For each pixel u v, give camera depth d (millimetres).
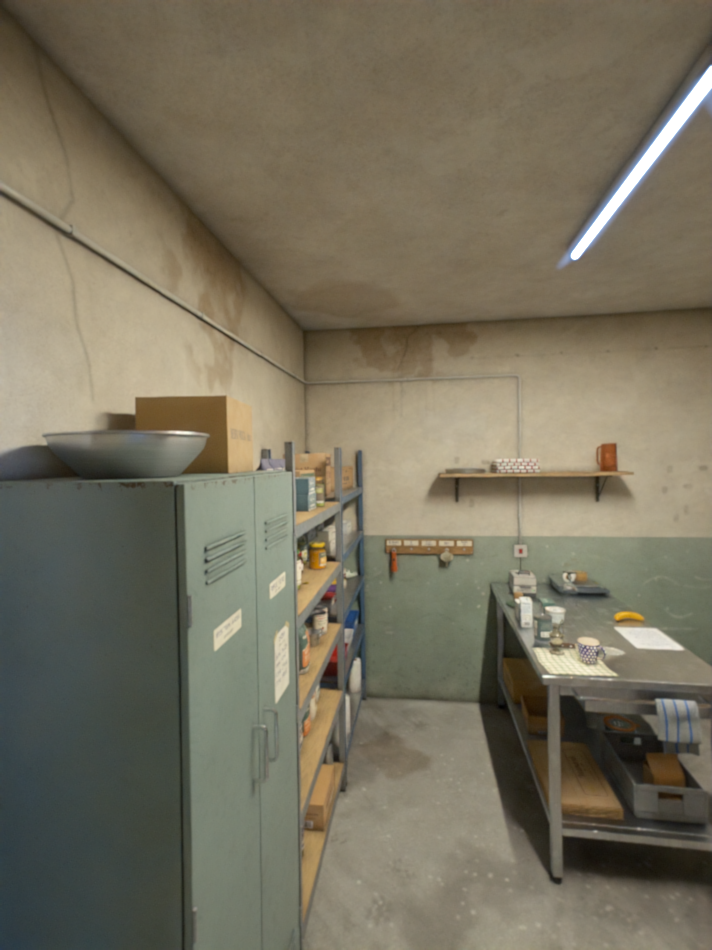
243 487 1271
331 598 2902
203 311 2093
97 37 1206
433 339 3742
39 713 1011
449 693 3820
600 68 1324
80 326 1342
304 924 1871
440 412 3754
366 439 3834
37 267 1200
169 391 1801
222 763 1128
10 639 1014
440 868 2296
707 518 3542
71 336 1307
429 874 2265
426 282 2850
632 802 2274
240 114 1461
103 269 1444
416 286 2913
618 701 2072
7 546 1008
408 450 3795
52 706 1007
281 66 1290
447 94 1397
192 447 1150
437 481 3775
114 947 1006
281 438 3223
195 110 1444
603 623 2822
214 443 1426
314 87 1362
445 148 1632
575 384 3623
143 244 1653
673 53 1287
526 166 1744
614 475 3610
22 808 1023
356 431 3842
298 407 3679
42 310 1211
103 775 998
